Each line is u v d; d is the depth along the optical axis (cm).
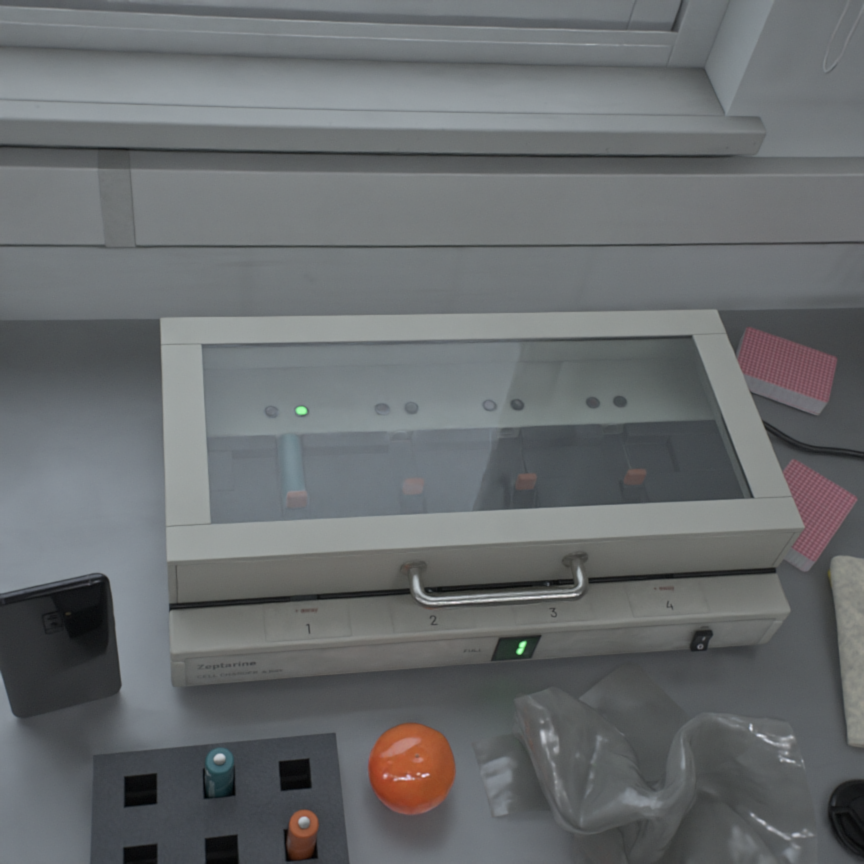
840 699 95.3
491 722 89.9
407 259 110.3
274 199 99.2
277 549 82.5
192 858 77.8
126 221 98.6
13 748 84.0
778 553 92.5
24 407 101.7
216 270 107.9
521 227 105.8
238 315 112.9
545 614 89.0
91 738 85.2
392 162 99.7
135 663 89.0
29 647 78.1
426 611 87.7
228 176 96.6
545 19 101.3
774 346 115.6
